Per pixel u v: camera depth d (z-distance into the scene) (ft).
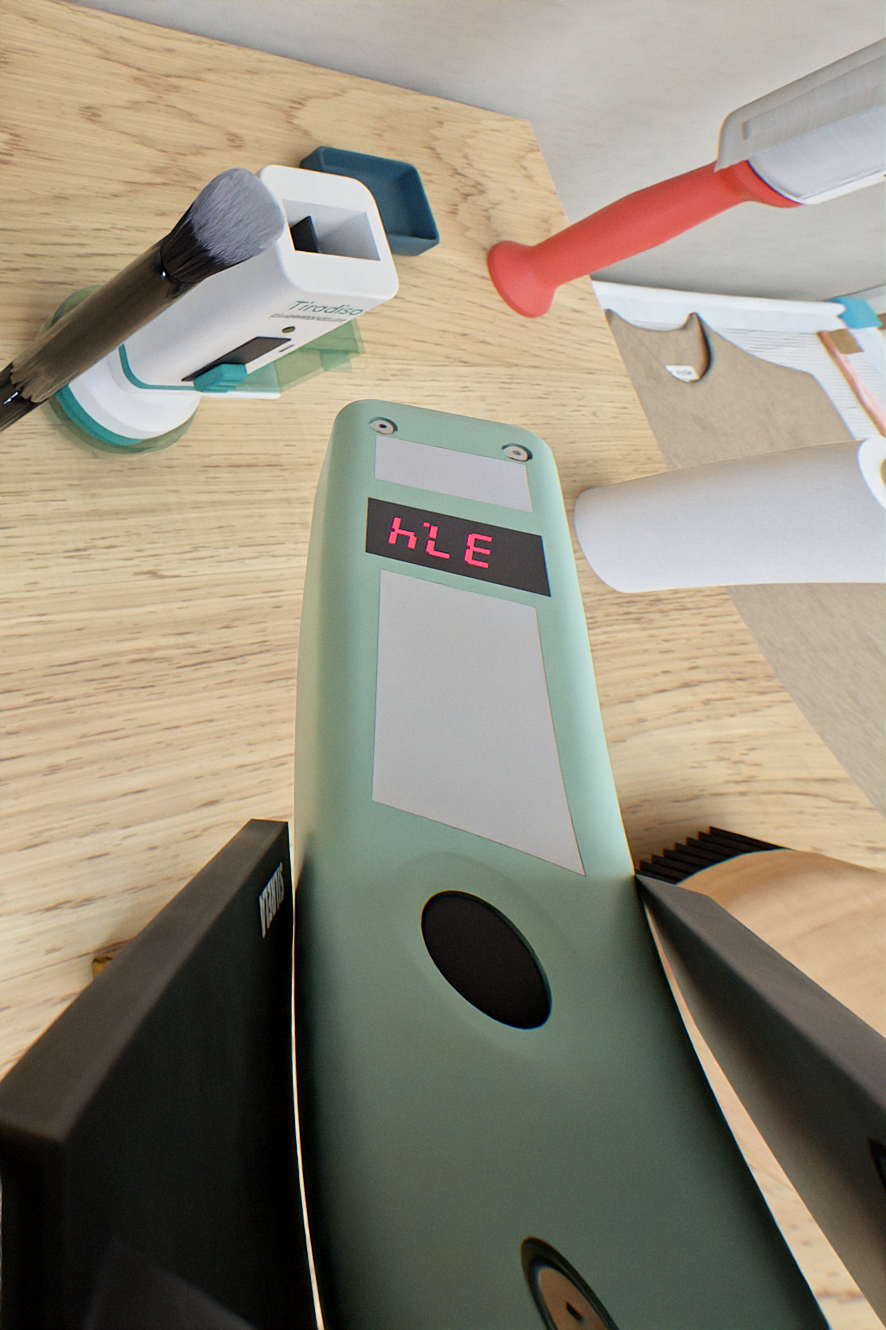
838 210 2.821
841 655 2.542
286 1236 0.256
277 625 1.135
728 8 1.765
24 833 0.902
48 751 0.943
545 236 1.768
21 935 0.866
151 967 0.195
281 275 0.774
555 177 2.313
